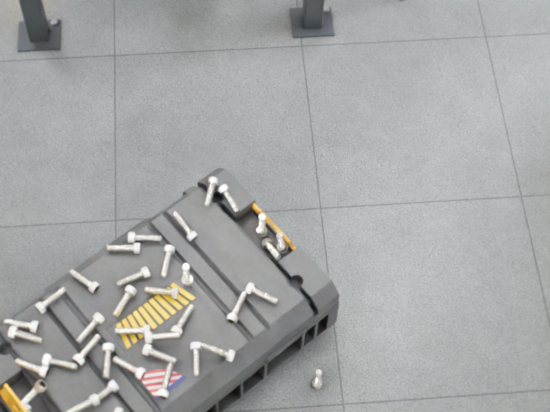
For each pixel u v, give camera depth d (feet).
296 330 6.158
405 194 7.183
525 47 7.821
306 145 7.361
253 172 7.245
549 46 7.830
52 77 7.603
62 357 5.927
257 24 7.878
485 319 6.742
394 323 6.716
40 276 6.828
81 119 7.430
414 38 7.842
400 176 7.252
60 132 7.374
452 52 7.785
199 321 6.051
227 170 7.249
